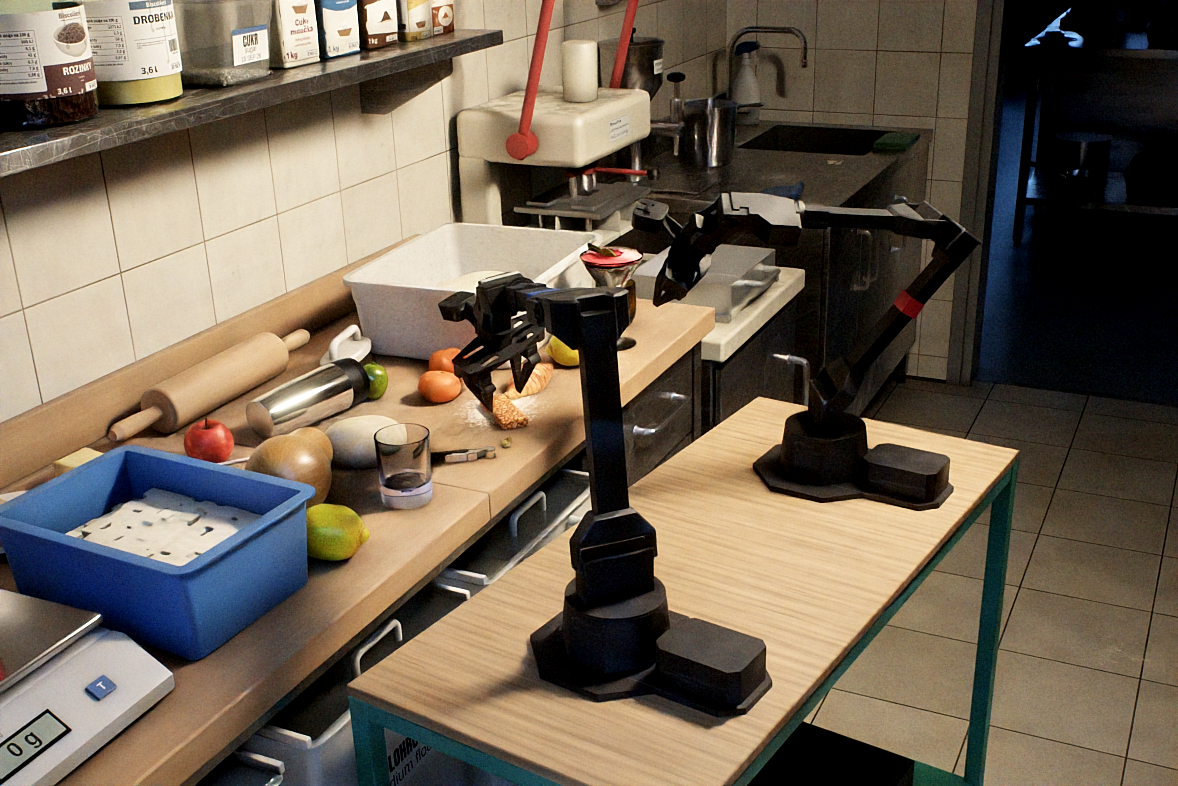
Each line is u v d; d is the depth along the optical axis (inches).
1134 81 244.40
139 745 53.85
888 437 86.25
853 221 74.83
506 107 115.84
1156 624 122.05
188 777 54.48
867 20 166.28
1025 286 216.98
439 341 93.23
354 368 85.61
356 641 66.38
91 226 81.95
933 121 167.16
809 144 171.95
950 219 76.78
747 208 74.37
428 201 115.96
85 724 52.78
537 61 108.24
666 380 99.30
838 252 135.47
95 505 67.62
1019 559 134.04
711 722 58.50
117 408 84.36
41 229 78.53
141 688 55.23
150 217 86.33
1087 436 161.26
